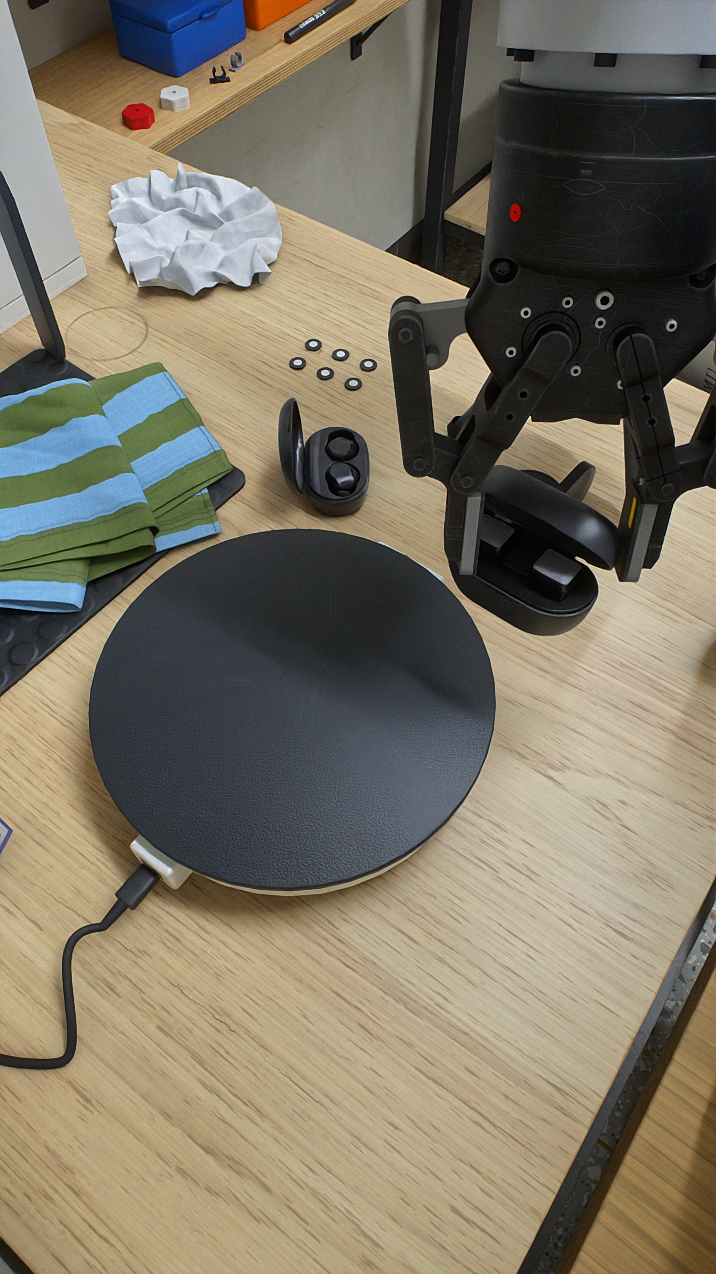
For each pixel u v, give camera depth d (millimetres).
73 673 452
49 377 572
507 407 291
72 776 420
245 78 921
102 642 462
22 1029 358
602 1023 360
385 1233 321
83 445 507
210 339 597
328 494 498
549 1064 352
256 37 972
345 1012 362
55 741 430
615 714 439
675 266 244
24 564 466
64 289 625
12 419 513
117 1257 317
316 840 365
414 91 1550
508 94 240
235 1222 323
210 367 582
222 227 649
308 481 503
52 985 368
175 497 509
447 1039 357
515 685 449
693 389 572
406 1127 340
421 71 1536
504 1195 327
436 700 402
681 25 206
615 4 206
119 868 395
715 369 598
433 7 1468
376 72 1431
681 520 510
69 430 510
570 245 242
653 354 274
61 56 946
